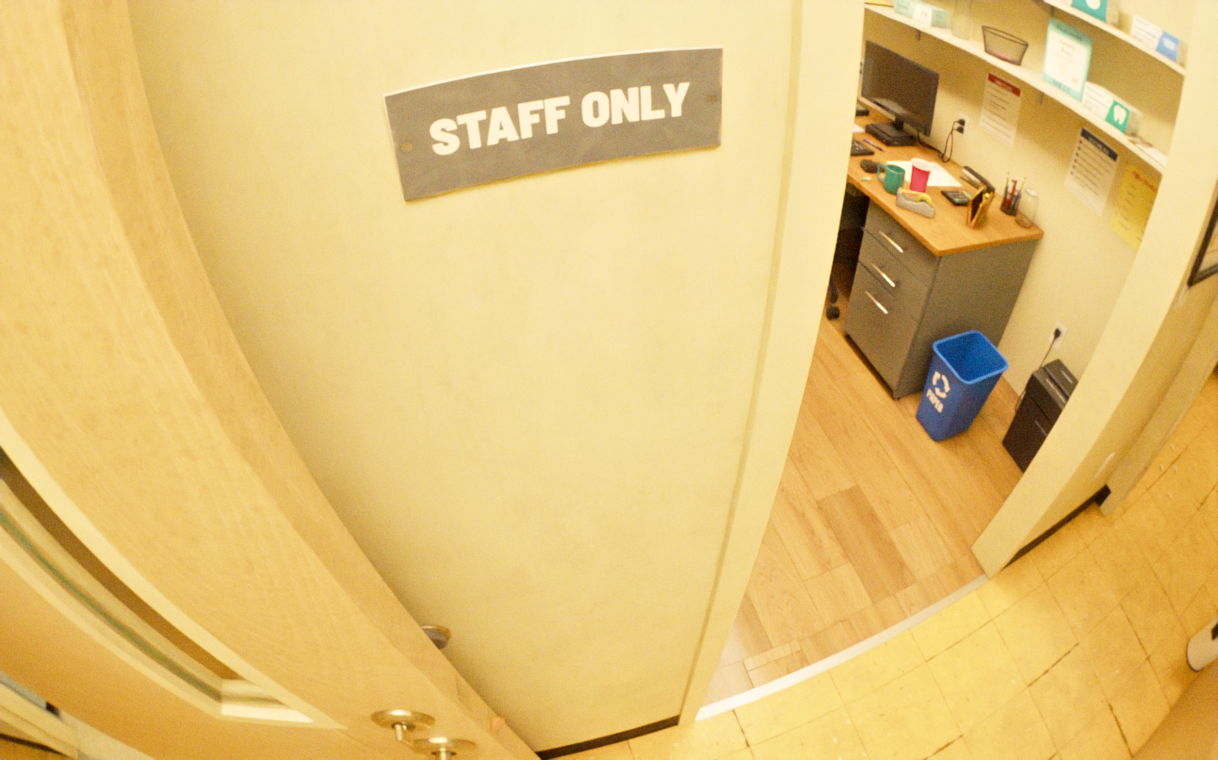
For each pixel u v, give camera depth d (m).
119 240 0.144
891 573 1.738
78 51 0.100
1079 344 1.816
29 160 0.110
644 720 1.334
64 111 0.107
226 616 0.315
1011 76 1.764
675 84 0.336
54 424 0.183
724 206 0.410
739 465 0.628
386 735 0.545
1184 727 0.778
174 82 0.236
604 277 0.423
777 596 1.732
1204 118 0.584
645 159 0.370
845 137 0.382
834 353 2.498
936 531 1.827
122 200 0.142
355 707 0.462
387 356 0.412
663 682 1.115
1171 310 0.860
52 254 0.136
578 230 0.392
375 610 0.348
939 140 2.358
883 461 2.070
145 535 0.246
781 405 0.561
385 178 0.328
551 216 0.379
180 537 0.252
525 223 0.377
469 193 0.352
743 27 0.322
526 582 0.670
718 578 0.792
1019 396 2.240
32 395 0.169
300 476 0.283
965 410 1.992
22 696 0.973
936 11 1.868
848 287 2.829
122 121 0.136
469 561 0.610
